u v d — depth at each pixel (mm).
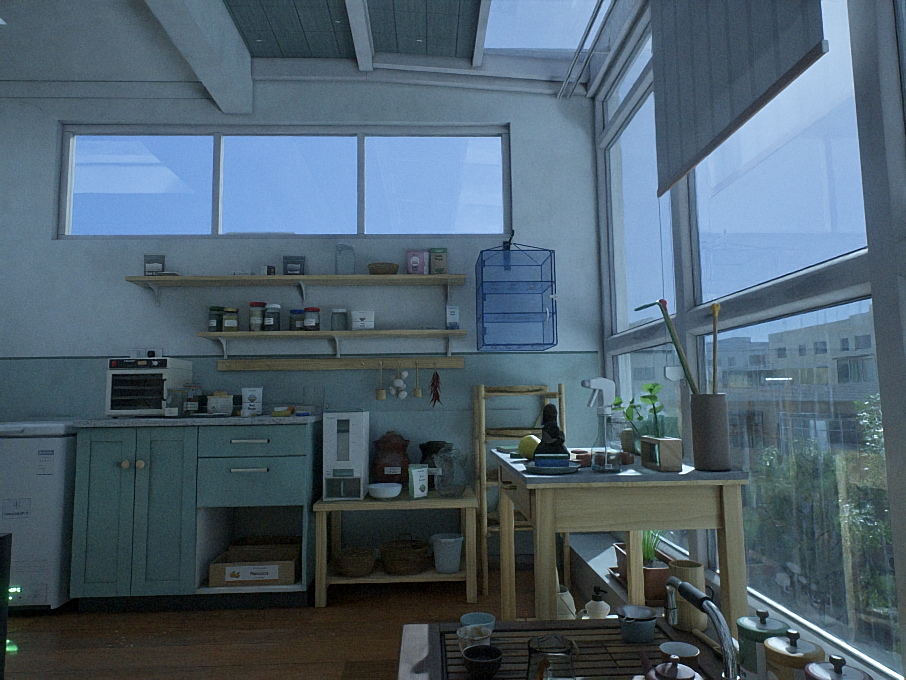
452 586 3127
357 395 3482
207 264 3524
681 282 2466
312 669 2181
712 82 2025
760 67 1735
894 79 1367
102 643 2446
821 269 1593
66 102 3587
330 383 3483
